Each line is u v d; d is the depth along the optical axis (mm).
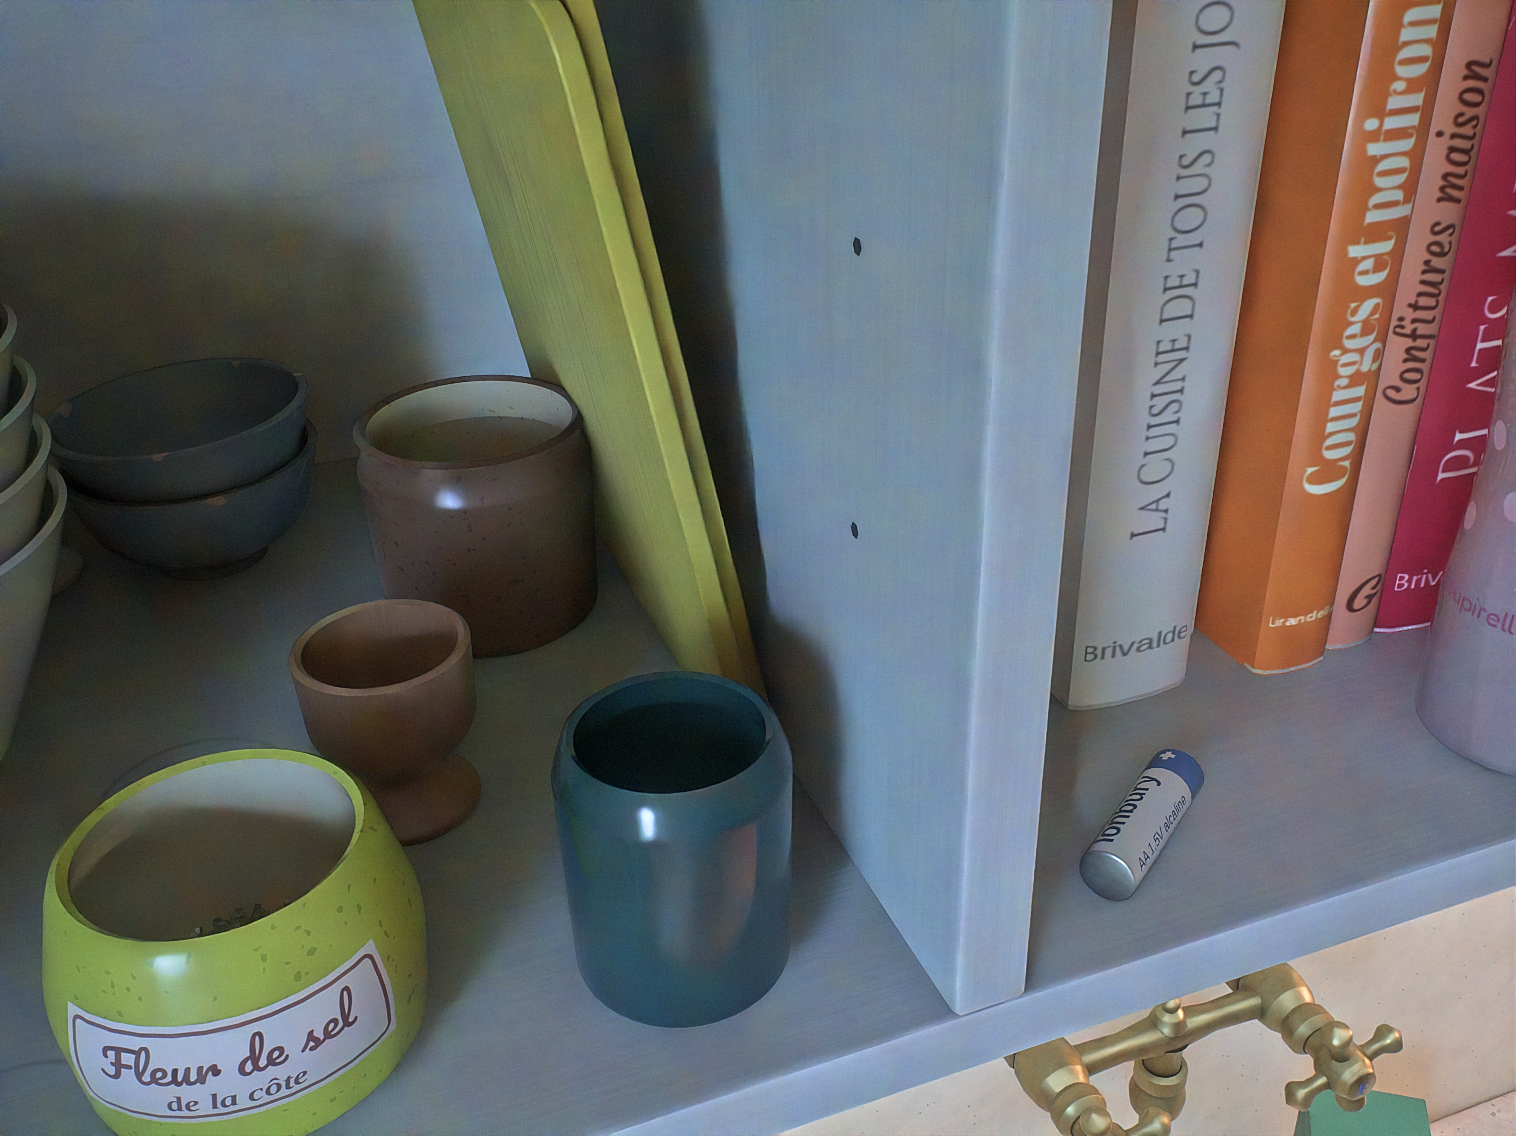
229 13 504
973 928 311
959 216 247
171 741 420
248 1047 278
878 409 295
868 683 331
